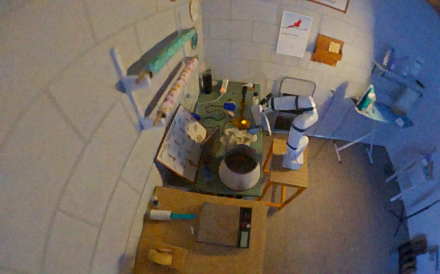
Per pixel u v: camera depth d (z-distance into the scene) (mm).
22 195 135
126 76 462
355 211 1471
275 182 1077
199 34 1228
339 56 1190
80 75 289
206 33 1322
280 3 1003
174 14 714
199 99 1485
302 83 1598
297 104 835
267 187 1169
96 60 331
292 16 1064
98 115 388
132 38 461
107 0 276
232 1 1054
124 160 542
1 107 86
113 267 405
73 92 279
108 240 415
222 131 1235
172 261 566
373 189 1617
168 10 640
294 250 1294
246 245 618
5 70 76
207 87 1469
